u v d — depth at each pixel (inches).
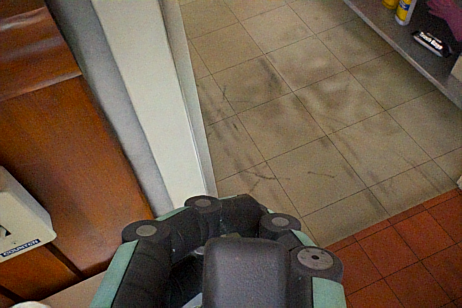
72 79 15.67
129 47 15.86
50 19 13.21
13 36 13.15
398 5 75.87
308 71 84.56
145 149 21.75
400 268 60.96
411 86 80.07
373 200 67.27
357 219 65.63
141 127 20.40
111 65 17.01
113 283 6.55
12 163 17.54
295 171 71.44
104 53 16.46
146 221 8.35
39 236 19.07
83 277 27.71
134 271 6.78
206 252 3.46
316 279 7.64
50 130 17.03
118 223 24.21
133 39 15.67
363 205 66.90
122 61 16.20
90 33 15.60
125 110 19.13
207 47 91.07
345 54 86.38
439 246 62.39
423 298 58.52
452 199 66.42
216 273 3.37
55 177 19.18
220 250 3.41
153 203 25.90
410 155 71.49
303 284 7.55
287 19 94.11
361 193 68.12
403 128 74.75
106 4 14.26
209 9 98.38
